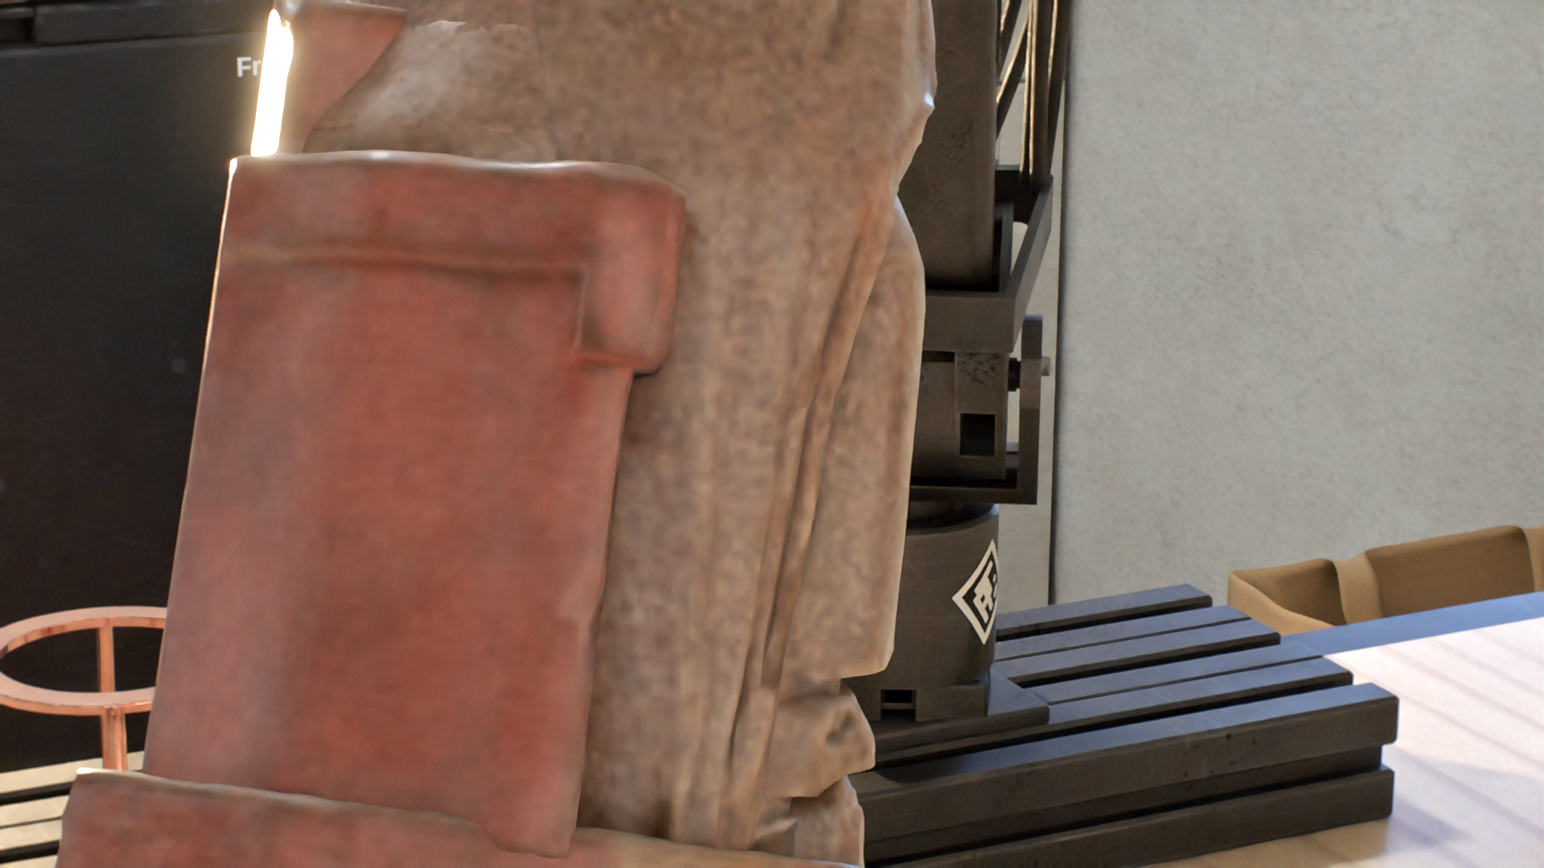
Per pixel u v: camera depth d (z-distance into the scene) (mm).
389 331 422
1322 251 2982
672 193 415
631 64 432
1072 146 3325
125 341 2880
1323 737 1060
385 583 417
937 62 916
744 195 426
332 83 441
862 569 438
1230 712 1055
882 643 441
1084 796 1025
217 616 426
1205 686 1076
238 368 433
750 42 438
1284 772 1066
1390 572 2357
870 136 438
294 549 422
